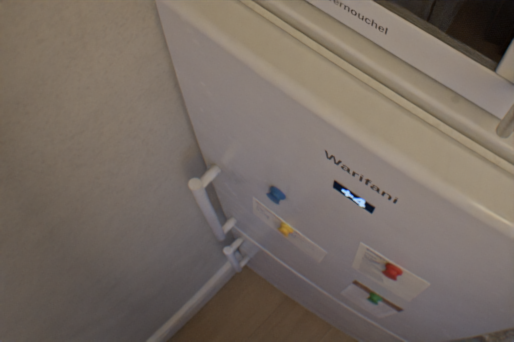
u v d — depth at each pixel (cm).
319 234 65.3
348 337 138.5
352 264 66.0
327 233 62.6
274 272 119.8
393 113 41.0
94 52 49.5
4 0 35.8
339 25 46.4
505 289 41.9
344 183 47.3
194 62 52.3
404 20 39.3
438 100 41.8
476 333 57.7
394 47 42.0
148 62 59.1
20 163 45.2
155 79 62.2
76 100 50.2
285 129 47.7
